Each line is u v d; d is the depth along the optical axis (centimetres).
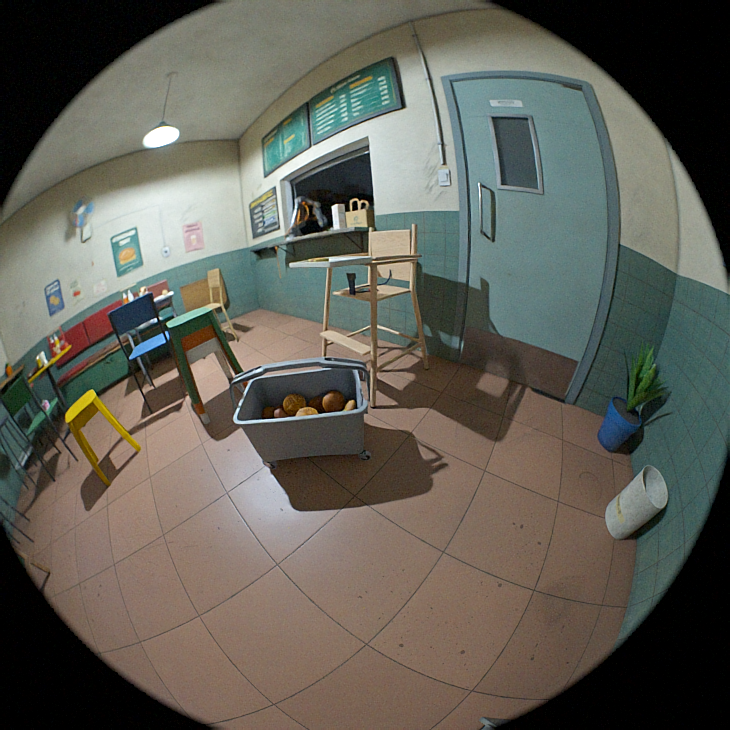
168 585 32.5
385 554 54.8
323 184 335.9
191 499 69.6
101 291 139.0
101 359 138.5
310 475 85.1
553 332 93.5
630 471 40.7
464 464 81.6
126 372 169.1
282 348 195.5
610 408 59.8
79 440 49.0
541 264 83.6
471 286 120.7
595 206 42.7
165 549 45.5
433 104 64.4
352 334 154.8
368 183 414.0
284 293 270.1
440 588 41.0
